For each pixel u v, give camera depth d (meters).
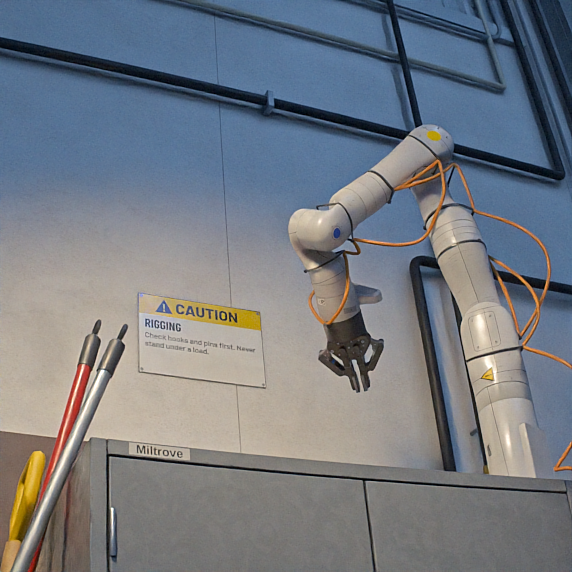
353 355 1.832
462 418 2.254
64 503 1.292
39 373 1.881
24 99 2.238
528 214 2.763
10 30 2.339
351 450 2.081
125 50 2.461
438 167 1.864
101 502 1.157
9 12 2.371
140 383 1.962
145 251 2.145
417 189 1.877
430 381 2.231
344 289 1.755
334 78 2.736
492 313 1.621
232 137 2.443
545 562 1.374
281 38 2.739
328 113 2.580
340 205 1.720
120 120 2.323
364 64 2.829
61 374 1.900
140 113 2.362
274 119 2.542
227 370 2.061
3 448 1.766
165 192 2.259
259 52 2.666
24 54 2.314
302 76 2.684
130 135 2.310
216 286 2.172
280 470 1.284
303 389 2.117
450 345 2.362
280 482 1.273
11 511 1.707
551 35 3.372
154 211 2.215
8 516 1.700
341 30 2.876
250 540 1.210
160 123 2.370
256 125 2.502
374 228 2.472
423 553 1.301
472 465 2.191
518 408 1.530
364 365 1.839
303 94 2.643
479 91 2.997
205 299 2.141
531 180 2.857
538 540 1.391
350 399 2.153
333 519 1.275
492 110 2.970
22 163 2.136
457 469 2.167
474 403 2.233
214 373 2.044
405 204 2.569
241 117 2.496
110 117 2.315
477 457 2.209
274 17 2.780
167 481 1.209
